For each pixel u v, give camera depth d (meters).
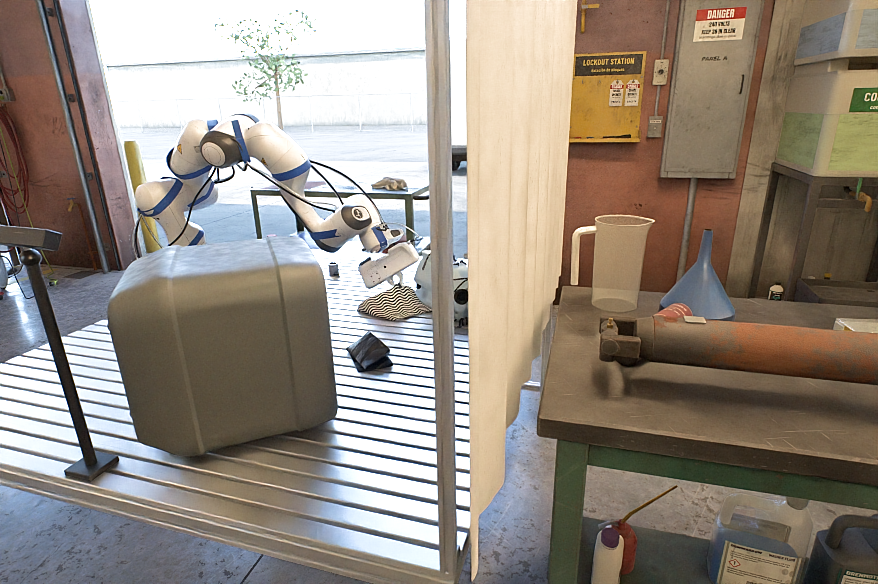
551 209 1.382
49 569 1.627
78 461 0.936
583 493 0.849
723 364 0.793
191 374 0.874
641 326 0.824
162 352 0.843
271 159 1.430
